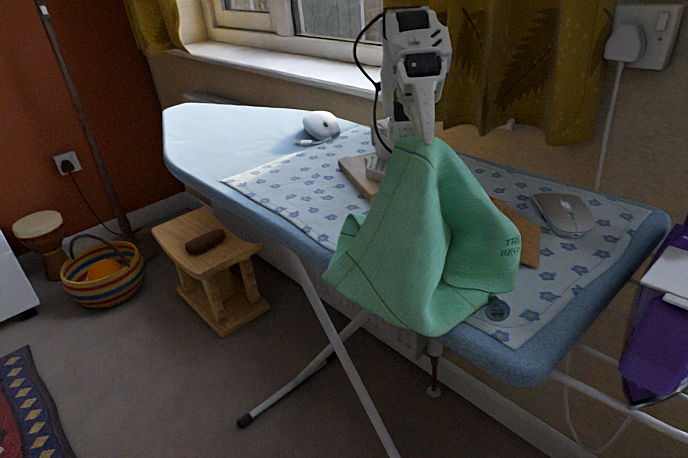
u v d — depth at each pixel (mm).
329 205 691
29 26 1875
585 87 739
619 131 790
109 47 2096
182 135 1019
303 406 1428
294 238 627
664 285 393
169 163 893
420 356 1382
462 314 466
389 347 1607
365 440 1315
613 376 999
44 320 1876
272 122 1047
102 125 2187
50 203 2149
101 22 2042
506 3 771
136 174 2375
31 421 1448
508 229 475
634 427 1013
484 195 470
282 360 1595
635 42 670
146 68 2234
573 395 1104
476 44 830
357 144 890
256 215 690
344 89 1201
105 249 2048
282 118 1066
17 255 2129
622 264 522
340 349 1015
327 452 1293
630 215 604
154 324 1803
